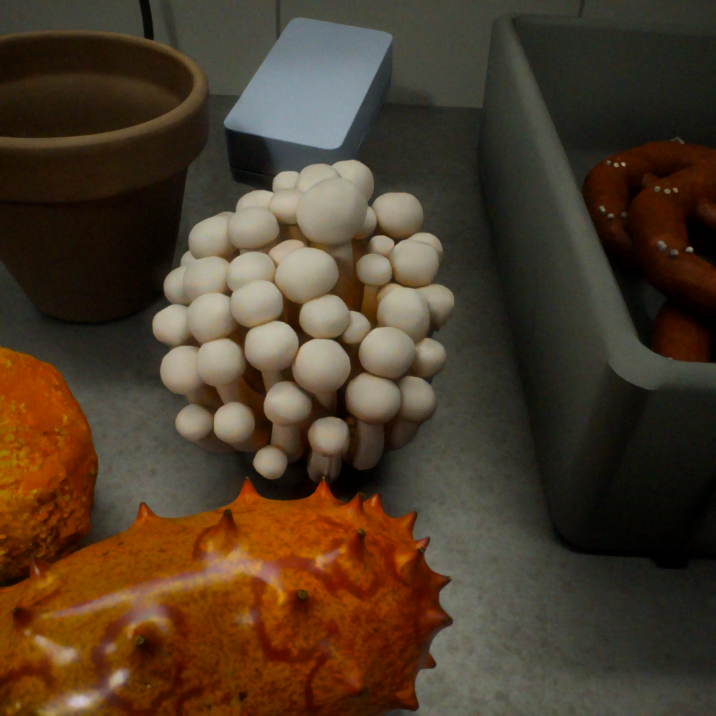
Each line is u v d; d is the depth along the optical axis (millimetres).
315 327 230
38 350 318
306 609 161
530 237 305
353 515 186
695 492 231
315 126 355
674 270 300
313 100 367
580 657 232
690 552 258
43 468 207
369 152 471
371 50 396
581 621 241
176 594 160
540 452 281
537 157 295
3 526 204
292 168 359
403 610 177
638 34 414
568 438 243
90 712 148
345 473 279
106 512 260
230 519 170
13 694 149
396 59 507
